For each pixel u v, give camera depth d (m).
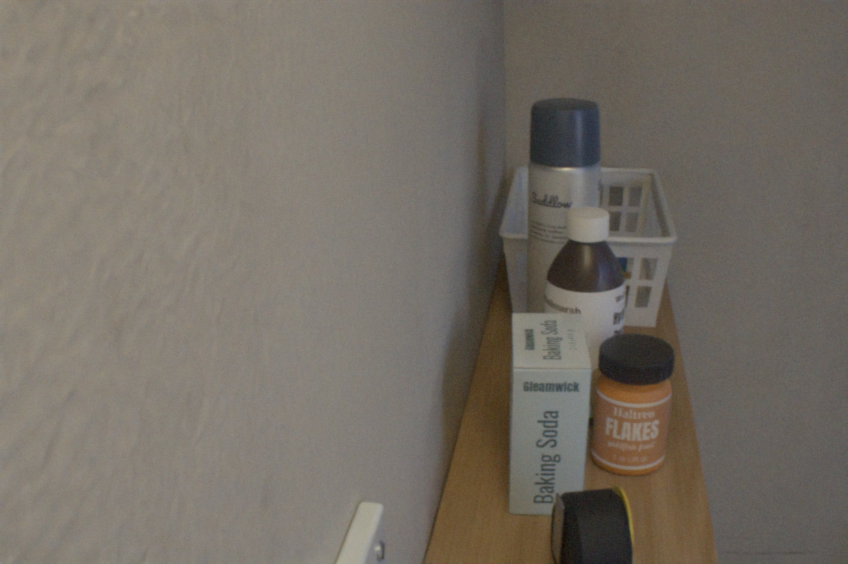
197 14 0.222
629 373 0.650
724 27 1.047
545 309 0.743
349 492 0.396
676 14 1.058
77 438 0.174
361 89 0.391
